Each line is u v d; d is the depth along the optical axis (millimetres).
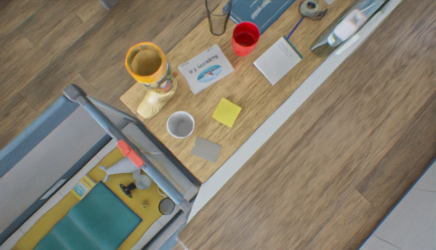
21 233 1172
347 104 322
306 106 321
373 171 1445
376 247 1210
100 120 712
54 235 1145
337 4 764
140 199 1195
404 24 337
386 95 323
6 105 1490
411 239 1093
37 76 1515
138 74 556
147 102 672
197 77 718
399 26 337
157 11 1577
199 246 297
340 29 489
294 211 303
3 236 1151
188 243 297
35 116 1481
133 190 1200
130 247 1165
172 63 736
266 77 722
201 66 722
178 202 682
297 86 728
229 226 300
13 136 1465
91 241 1137
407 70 328
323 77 409
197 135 707
